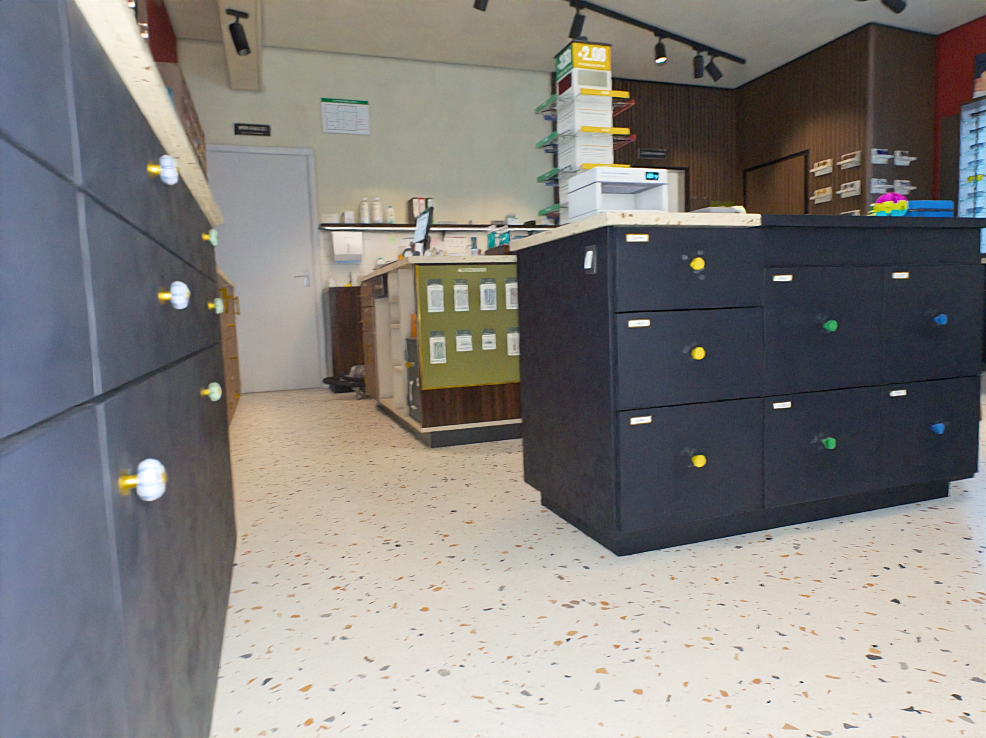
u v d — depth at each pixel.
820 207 6.114
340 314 5.344
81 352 0.410
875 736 0.960
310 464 2.870
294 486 2.506
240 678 1.179
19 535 0.293
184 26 5.102
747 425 1.700
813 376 1.762
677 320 1.604
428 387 3.035
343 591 1.535
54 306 0.364
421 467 2.736
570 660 1.198
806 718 1.007
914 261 1.880
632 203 1.805
